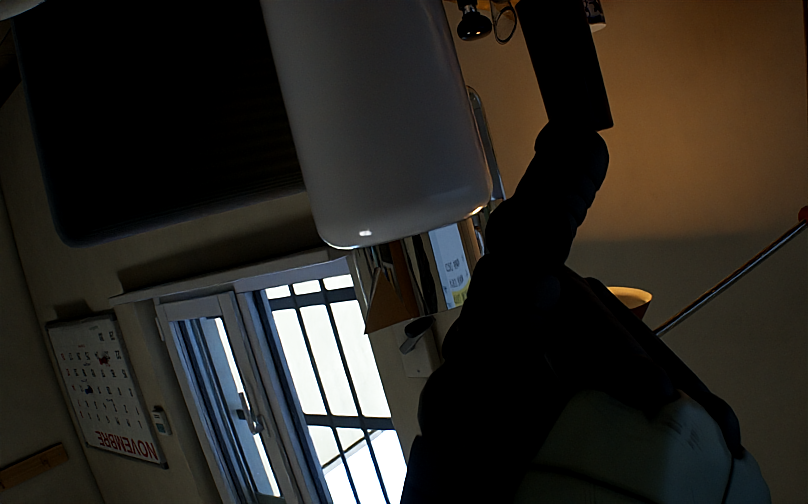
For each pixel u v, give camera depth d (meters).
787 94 0.690
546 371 0.153
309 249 1.247
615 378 0.095
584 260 0.916
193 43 0.555
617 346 0.102
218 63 0.573
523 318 0.106
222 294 1.587
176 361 1.835
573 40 0.516
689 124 0.775
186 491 1.942
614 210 0.869
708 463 0.092
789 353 0.760
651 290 0.863
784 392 0.775
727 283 0.608
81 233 0.499
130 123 0.520
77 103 0.488
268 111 0.611
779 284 0.751
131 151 0.522
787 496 0.799
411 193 0.314
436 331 1.119
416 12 0.316
